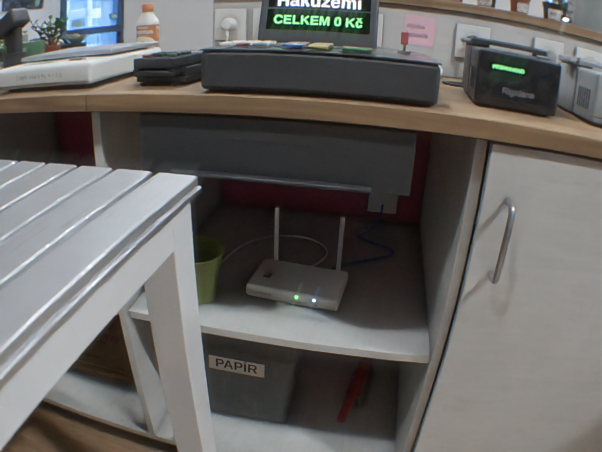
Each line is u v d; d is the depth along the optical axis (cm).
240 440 104.0
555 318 67.6
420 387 82.9
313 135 63.8
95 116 70.4
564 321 67.5
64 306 29.7
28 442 102.0
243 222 126.9
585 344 68.5
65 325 30.6
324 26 79.7
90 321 34.0
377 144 62.6
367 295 96.3
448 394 77.7
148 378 98.2
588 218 59.9
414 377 93.8
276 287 92.6
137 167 85.9
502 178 60.6
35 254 33.6
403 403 104.0
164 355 56.6
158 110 65.4
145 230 41.2
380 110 59.7
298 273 97.9
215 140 66.7
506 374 73.8
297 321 87.4
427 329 85.6
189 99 63.9
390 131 61.5
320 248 114.8
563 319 67.4
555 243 62.6
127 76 85.4
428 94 59.0
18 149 121.5
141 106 65.6
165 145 68.5
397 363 132.4
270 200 136.1
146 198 45.1
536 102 63.1
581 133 56.2
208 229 122.1
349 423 110.5
